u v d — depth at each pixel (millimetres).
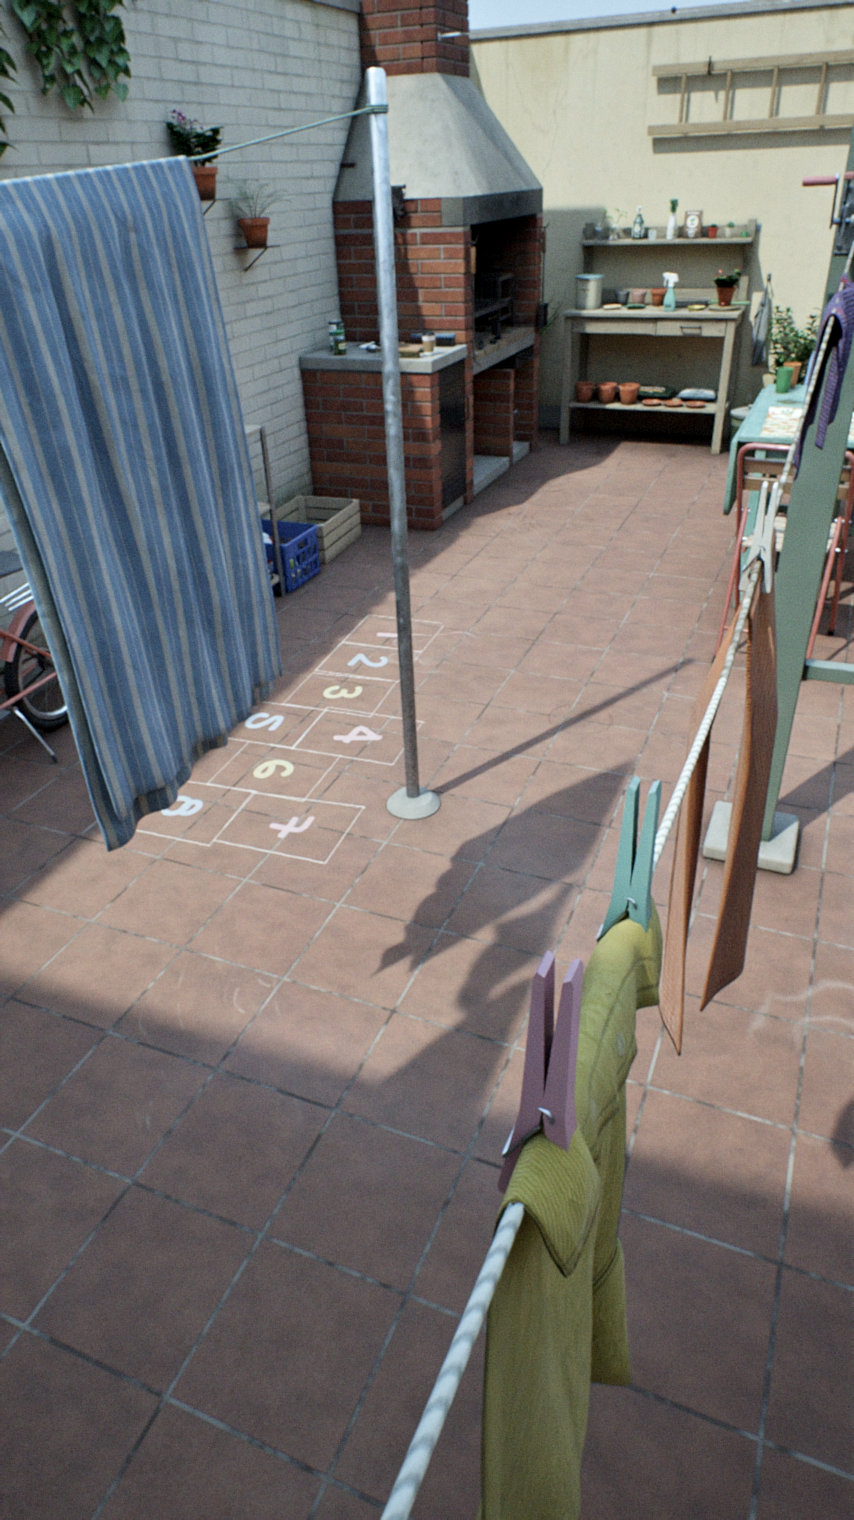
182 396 1550
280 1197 1842
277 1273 1714
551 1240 259
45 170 3308
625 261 6426
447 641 3990
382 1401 1528
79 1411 1533
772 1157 1874
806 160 5765
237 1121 1994
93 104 3451
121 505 1476
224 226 4257
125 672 1547
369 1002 2267
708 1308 1632
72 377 1328
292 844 2816
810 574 2243
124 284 1386
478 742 3276
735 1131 1927
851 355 1987
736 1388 1524
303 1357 1590
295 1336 1620
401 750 3251
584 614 4173
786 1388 1522
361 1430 1494
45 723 3376
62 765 3253
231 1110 2019
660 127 5909
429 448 4987
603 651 3849
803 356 6088
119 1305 1676
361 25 4960
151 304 1459
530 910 2525
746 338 6374
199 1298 1681
